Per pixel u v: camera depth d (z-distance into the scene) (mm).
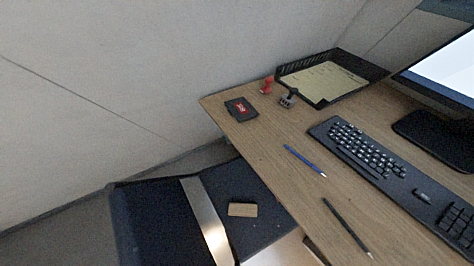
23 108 272
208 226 841
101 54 253
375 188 328
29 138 334
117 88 326
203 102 460
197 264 278
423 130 411
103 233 808
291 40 460
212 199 539
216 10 277
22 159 380
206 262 304
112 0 202
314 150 377
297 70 566
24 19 182
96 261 744
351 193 321
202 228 835
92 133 415
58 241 783
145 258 202
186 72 377
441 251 268
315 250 684
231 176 589
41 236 793
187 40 303
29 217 737
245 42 380
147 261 202
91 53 245
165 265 221
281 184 327
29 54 212
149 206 266
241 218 508
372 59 540
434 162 369
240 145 379
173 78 375
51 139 366
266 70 547
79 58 244
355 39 545
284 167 349
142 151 668
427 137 398
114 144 514
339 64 597
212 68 408
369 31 500
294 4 346
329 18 451
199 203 906
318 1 372
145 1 219
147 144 630
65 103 301
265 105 461
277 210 526
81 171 573
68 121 343
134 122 458
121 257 190
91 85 293
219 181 576
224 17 296
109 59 266
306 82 524
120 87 327
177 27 272
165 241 248
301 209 300
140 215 238
